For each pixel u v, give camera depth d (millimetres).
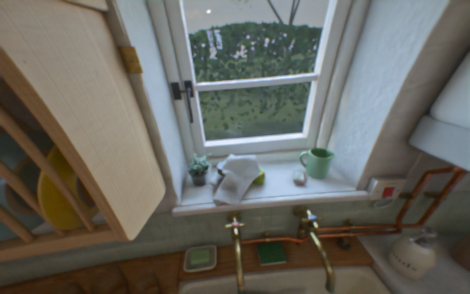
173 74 641
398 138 587
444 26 446
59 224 346
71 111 268
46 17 260
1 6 217
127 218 374
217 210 656
